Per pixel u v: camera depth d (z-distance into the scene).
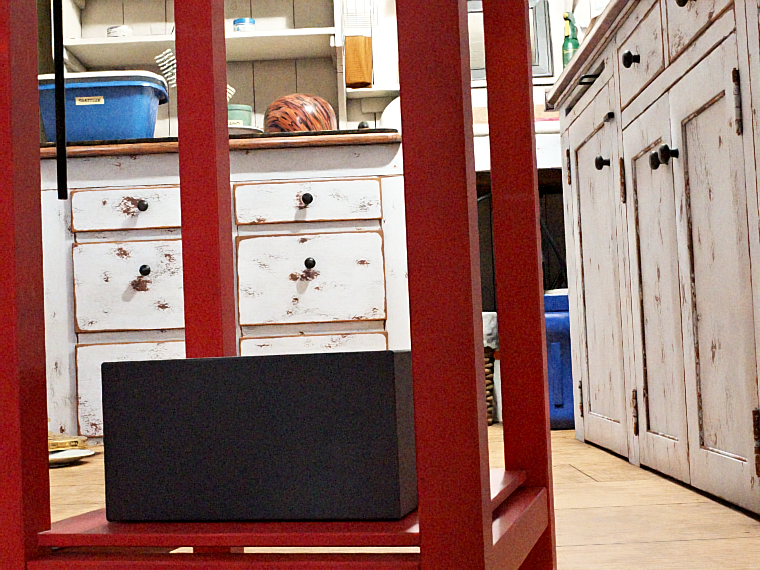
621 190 2.328
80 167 3.570
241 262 3.545
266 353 3.531
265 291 3.541
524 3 0.974
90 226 3.549
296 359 0.723
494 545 0.687
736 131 1.581
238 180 3.569
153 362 0.745
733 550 1.384
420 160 0.649
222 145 1.049
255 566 0.664
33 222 0.730
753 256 1.558
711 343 1.798
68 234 3.560
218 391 0.734
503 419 0.964
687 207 1.885
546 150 3.577
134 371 0.748
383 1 4.222
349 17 3.940
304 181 3.559
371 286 3.542
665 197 2.014
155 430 0.743
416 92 0.652
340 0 3.885
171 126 4.180
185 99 1.041
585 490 1.999
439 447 0.641
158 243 3.547
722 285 1.728
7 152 0.710
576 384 3.007
